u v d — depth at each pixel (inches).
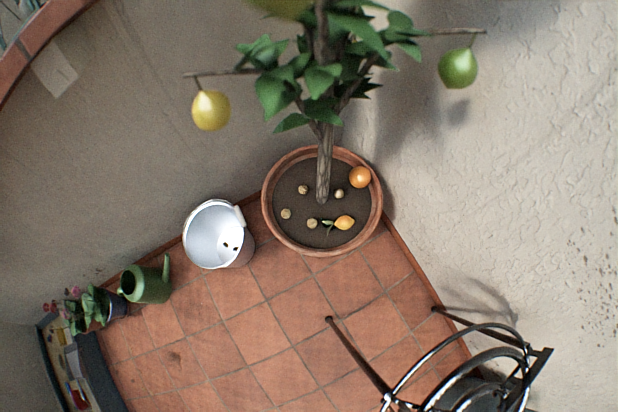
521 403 7.30
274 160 34.12
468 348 28.26
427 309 34.09
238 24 13.39
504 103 10.76
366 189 29.71
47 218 11.82
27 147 5.98
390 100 22.30
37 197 9.36
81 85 8.02
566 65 5.02
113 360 25.15
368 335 32.51
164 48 11.33
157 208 26.33
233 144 26.02
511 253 15.39
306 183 29.73
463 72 7.68
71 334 18.96
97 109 10.75
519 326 15.80
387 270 36.95
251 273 36.15
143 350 27.95
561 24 3.72
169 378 26.47
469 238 20.68
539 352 8.70
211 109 8.82
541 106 8.14
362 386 28.72
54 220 12.97
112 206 19.84
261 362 30.08
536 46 6.19
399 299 34.93
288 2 2.48
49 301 18.32
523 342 10.73
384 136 27.15
